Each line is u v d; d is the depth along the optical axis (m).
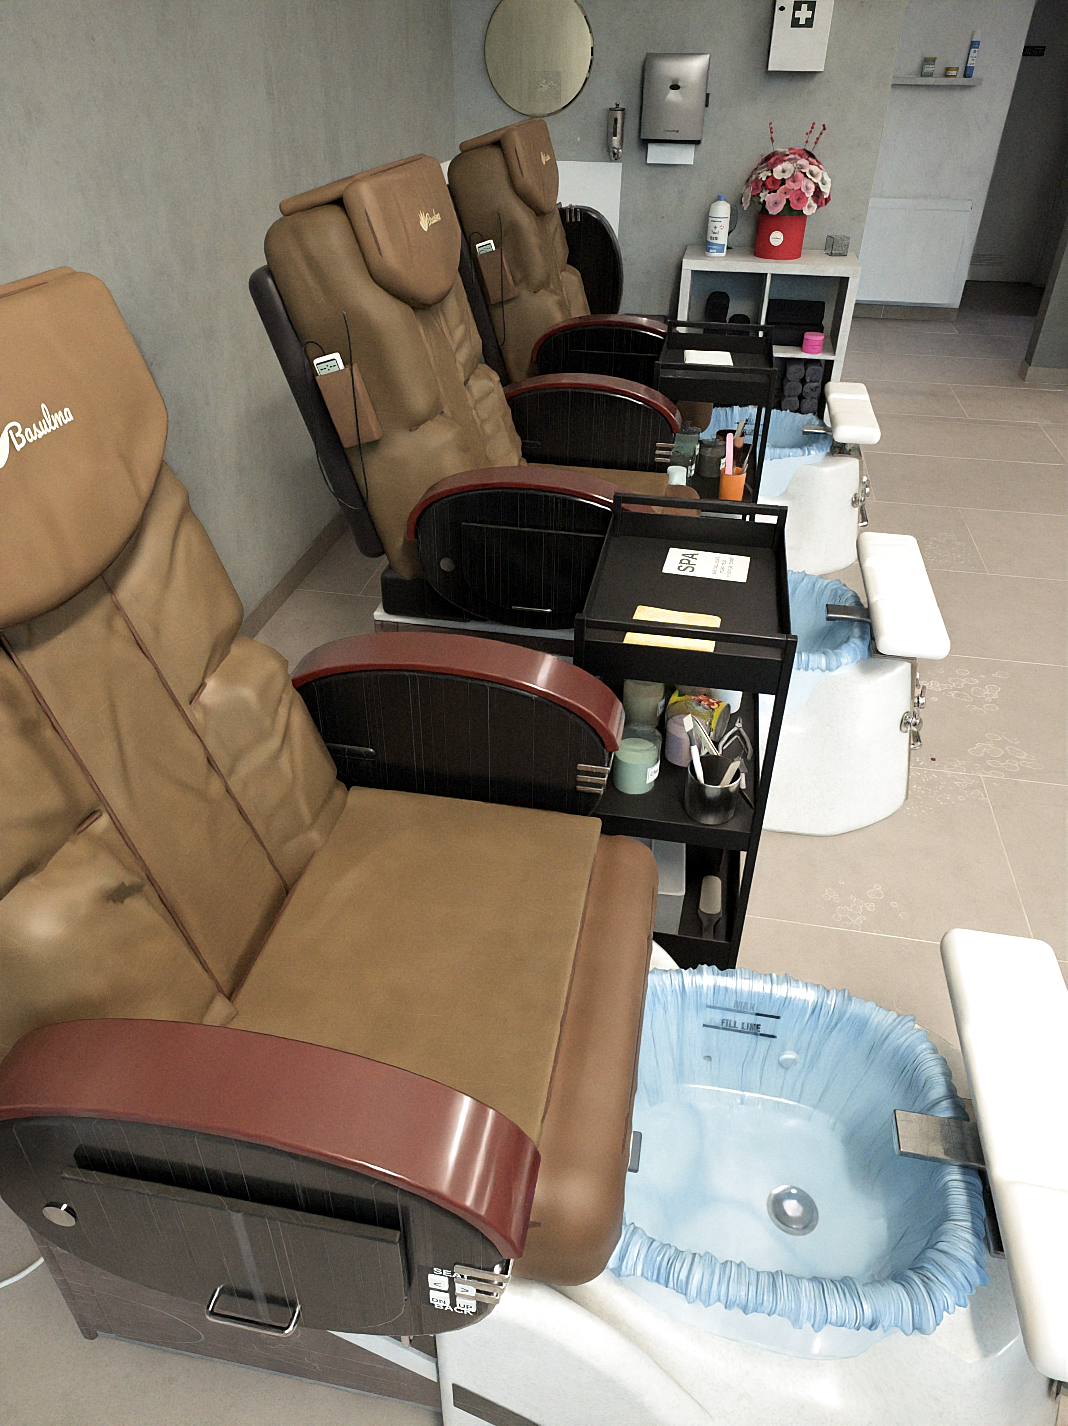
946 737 2.666
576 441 2.572
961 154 6.247
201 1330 1.299
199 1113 0.778
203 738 1.214
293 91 2.938
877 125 4.305
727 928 1.896
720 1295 1.092
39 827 0.922
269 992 1.134
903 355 6.001
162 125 2.298
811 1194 1.387
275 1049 0.828
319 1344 1.255
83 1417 1.332
